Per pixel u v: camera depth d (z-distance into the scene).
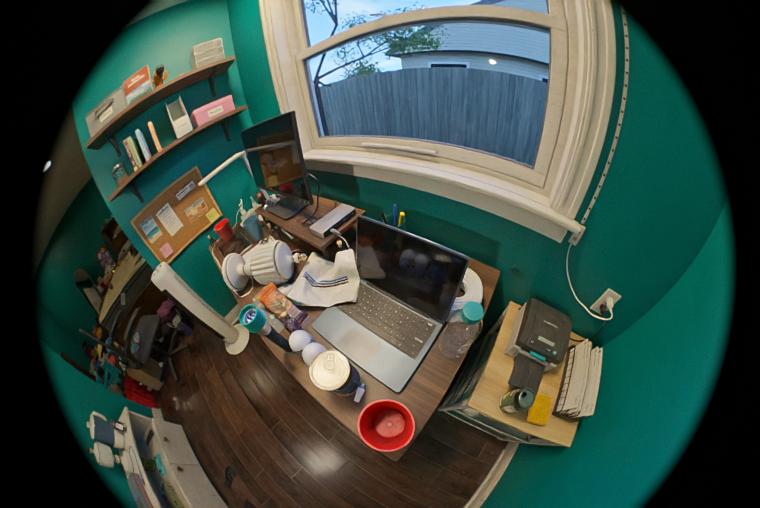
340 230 0.662
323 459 0.755
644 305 0.251
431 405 0.386
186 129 0.494
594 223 0.315
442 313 0.492
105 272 1.065
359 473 0.701
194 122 0.551
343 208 0.705
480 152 0.491
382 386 0.429
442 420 0.878
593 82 0.115
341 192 0.903
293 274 0.694
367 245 0.549
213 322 1.022
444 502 0.528
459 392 0.703
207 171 0.836
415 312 0.544
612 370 0.325
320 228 0.636
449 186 0.548
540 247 0.480
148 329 0.792
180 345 1.223
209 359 1.160
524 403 0.341
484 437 0.762
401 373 0.436
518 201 0.415
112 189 0.299
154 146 0.453
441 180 0.521
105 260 1.123
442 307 0.484
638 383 0.172
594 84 0.117
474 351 1.031
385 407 0.375
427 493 0.586
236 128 0.853
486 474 0.600
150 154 0.438
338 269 0.616
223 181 0.962
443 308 0.483
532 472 0.366
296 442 0.817
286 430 0.864
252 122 0.917
